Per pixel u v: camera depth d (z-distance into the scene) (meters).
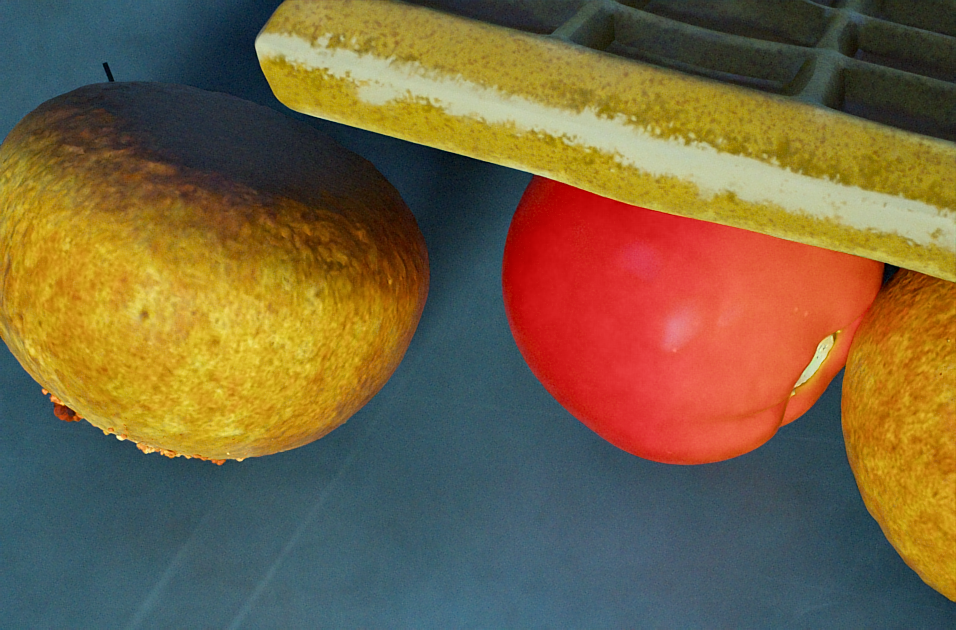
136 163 0.398
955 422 0.400
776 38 0.428
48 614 0.431
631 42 0.401
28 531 0.441
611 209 0.406
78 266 0.393
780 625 0.432
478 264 0.475
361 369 0.410
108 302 0.392
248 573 0.436
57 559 0.437
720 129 0.361
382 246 0.410
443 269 0.474
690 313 0.400
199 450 0.412
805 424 0.455
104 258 0.391
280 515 0.443
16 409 0.455
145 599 0.433
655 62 0.398
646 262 0.402
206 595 0.434
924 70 0.427
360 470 0.448
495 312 0.468
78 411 0.416
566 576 0.437
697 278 0.399
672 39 0.399
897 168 0.358
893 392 0.410
